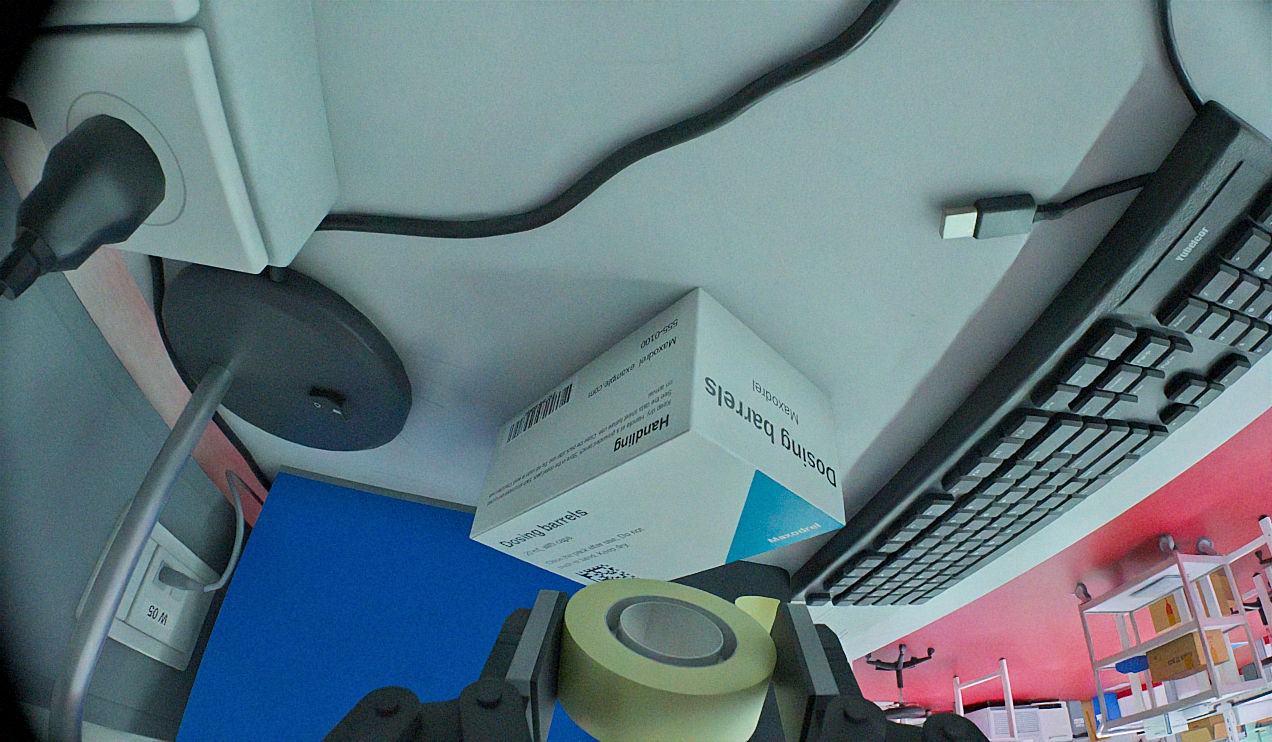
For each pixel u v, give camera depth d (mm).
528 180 200
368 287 245
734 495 226
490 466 306
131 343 321
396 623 349
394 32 157
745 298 239
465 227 211
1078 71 149
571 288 240
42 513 198
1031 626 3632
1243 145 134
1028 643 4018
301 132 164
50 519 204
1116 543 2509
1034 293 223
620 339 263
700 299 230
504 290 243
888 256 216
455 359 282
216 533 369
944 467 291
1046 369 226
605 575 307
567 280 237
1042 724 6202
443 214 213
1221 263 169
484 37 159
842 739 93
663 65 165
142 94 114
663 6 151
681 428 194
